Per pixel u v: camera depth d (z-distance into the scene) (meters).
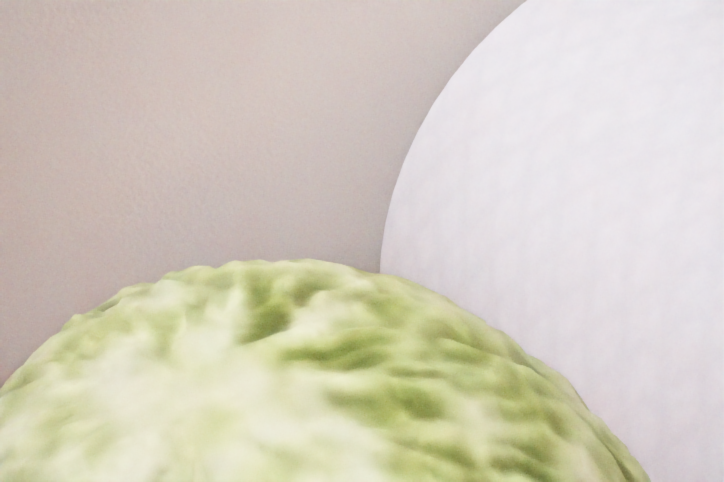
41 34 0.365
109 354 0.080
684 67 0.354
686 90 0.349
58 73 0.369
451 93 0.393
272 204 0.394
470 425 0.080
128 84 0.374
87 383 0.079
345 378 0.079
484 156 0.376
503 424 0.081
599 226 0.341
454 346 0.083
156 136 0.380
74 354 0.081
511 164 0.368
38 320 0.387
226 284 0.084
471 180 0.376
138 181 0.382
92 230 0.383
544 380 0.088
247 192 0.391
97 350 0.080
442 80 0.396
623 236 0.335
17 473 0.078
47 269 0.383
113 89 0.374
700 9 0.368
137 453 0.076
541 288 0.348
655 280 0.325
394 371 0.080
